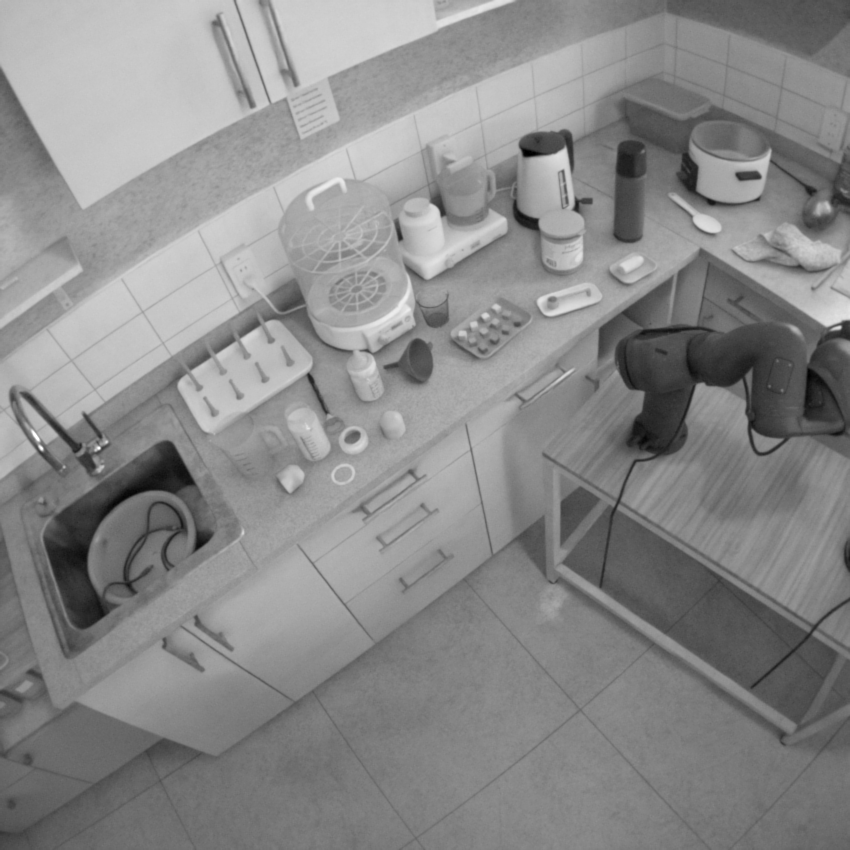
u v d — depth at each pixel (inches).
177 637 49.50
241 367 59.49
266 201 55.07
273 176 53.94
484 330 56.05
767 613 70.69
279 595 54.83
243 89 35.46
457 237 61.94
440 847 62.10
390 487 54.93
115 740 65.29
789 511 47.97
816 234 58.17
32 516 53.46
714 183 60.51
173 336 57.83
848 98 55.03
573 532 76.17
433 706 71.84
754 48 60.89
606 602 70.38
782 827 56.12
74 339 51.23
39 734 56.27
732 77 66.21
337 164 57.03
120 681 48.30
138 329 54.90
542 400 61.62
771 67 60.75
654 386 41.13
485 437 59.37
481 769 66.64
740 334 34.68
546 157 58.08
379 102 55.29
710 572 75.30
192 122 36.28
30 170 40.26
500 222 62.66
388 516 57.61
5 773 56.18
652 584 75.87
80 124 31.91
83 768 64.80
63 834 66.75
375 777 67.83
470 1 44.10
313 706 73.91
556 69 64.50
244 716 65.41
